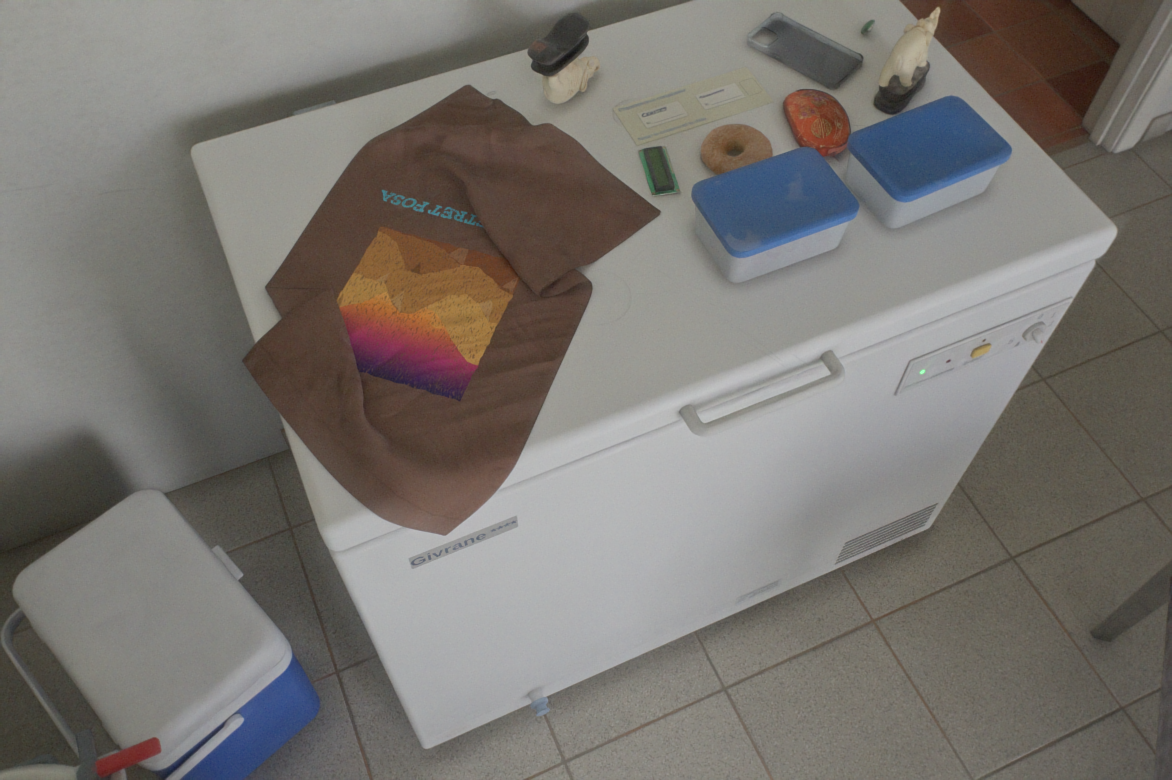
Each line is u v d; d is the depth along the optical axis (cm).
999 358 144.7
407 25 144.5
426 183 131.3
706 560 159.3
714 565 162.6
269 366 116.4
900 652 187.5
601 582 148.2
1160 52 232.4
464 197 129.9
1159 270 235.5
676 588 163.5
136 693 149.2
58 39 126.0
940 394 146.1
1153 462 208.8
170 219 153.5
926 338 129.6
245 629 154.3
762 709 181.9
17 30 123.3
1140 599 174.0
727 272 123.9
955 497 204.4
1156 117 251.5
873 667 186.0
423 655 141.7
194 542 161.8
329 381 113.7
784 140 135.9
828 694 183.3
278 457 209.0
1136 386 218.6
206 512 202.3
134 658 151.9
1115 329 226.6
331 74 145.6
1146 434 212.3
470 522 117.1
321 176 132.3
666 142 135.7
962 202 130.0
